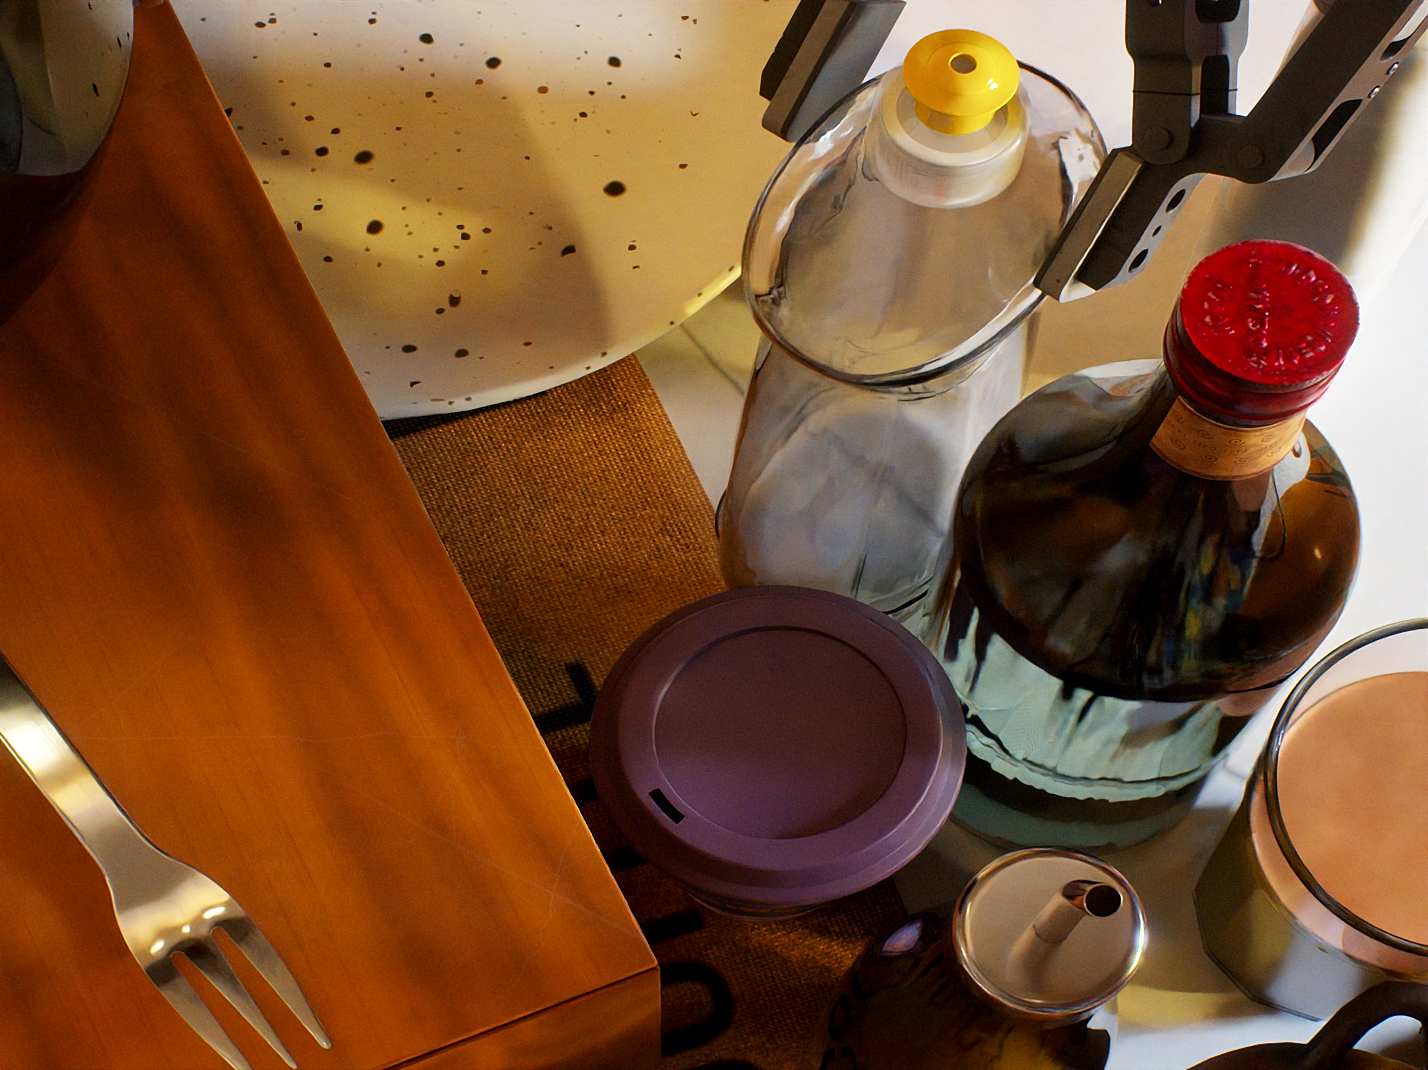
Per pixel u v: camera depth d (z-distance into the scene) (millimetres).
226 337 652
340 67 845
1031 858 535
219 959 594
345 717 619
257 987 597
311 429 644
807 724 661
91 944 600
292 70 845
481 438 811
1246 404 509
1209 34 560
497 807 612
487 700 621
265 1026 585
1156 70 559
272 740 617
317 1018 585
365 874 606
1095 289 582
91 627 626
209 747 616
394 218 826
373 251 821
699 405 817
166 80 677
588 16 853
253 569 631
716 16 849
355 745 617
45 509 636
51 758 608
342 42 849
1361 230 679
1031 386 820
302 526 635
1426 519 806
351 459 641
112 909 603
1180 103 558
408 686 622
